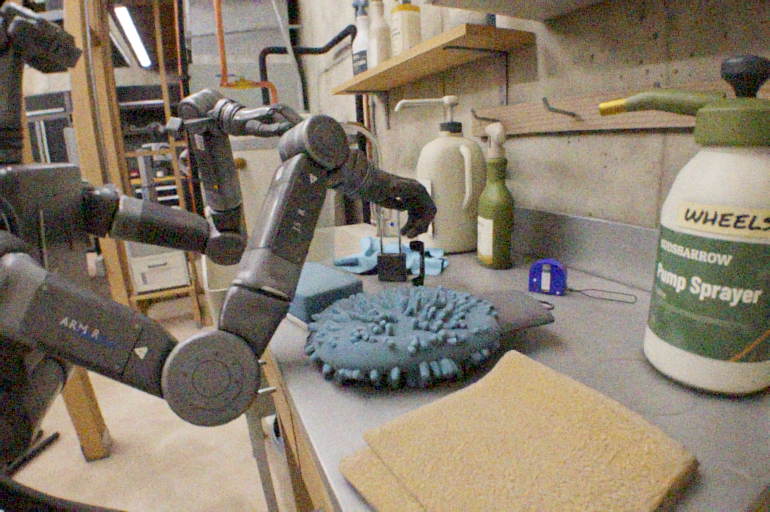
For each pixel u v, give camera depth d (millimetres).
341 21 1614
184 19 1923
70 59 542
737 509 225
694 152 535
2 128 476
